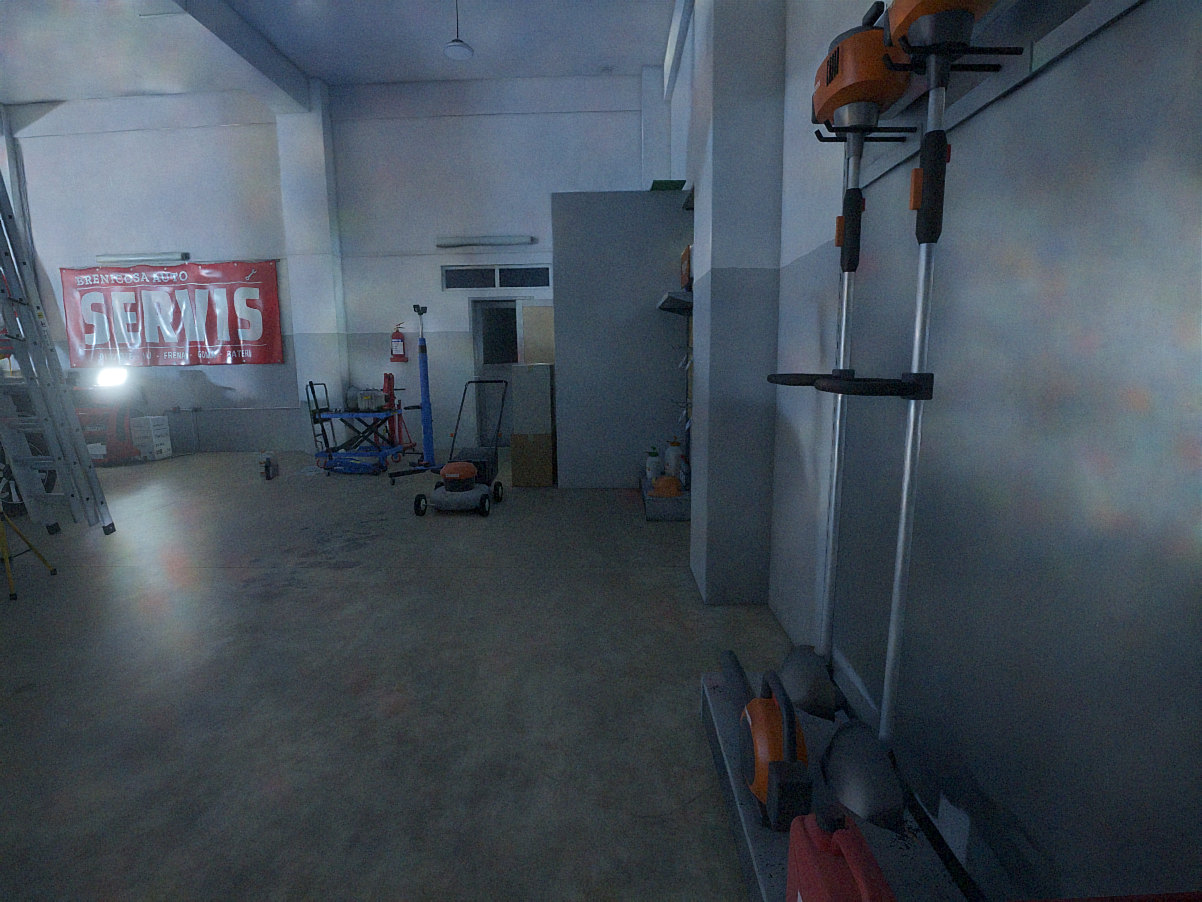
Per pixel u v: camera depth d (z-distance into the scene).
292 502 4.959
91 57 6.142
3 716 1.908
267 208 7.348
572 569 3.299
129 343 7.636
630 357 5.175
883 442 1.466
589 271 5.060
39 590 3.022
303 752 1.752
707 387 2.654
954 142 1.133
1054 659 0.886
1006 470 1.000
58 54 6.038
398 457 6.854
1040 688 0.915
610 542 3.777
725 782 1.496
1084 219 0.818
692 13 4.979
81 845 1.386
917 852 1.164
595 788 1.598
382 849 1.394
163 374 7.727
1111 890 0.767
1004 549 1.006
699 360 2.885
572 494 5.135
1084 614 0.827
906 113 1.316
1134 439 0.743
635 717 1.920
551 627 2.583
